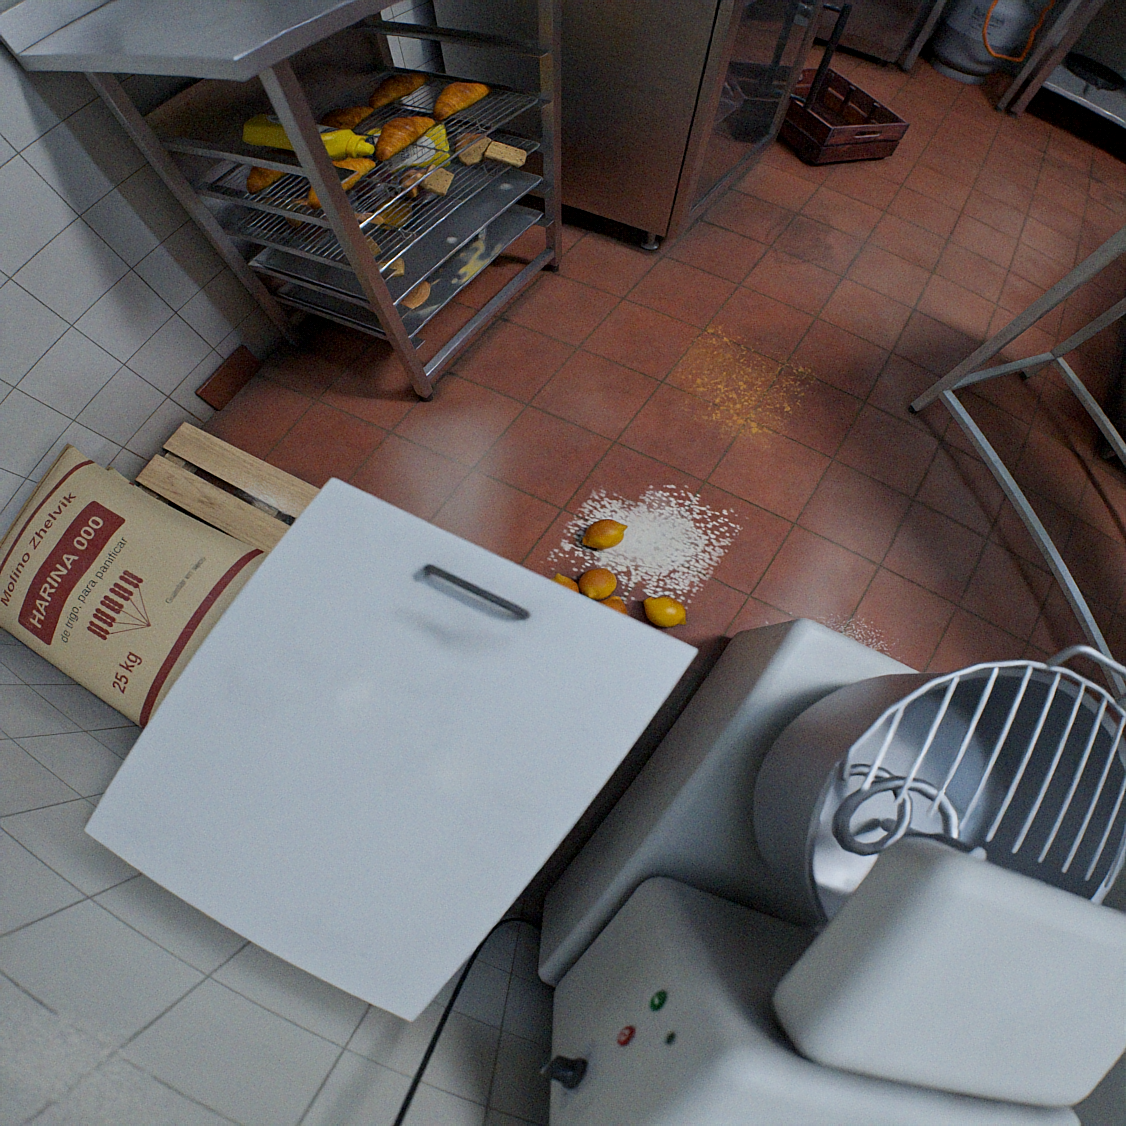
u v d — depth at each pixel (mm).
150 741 529
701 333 1273
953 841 427
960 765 682
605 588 1069
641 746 1062
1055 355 1140
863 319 1298
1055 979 282
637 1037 380
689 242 1342
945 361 1277
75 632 751
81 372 837
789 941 561
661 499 1175
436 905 500
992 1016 277
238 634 558
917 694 463
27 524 805
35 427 816
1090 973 282
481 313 1168
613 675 556
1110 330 1335
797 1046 296
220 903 491
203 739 532
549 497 1172
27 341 708
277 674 549
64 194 596
